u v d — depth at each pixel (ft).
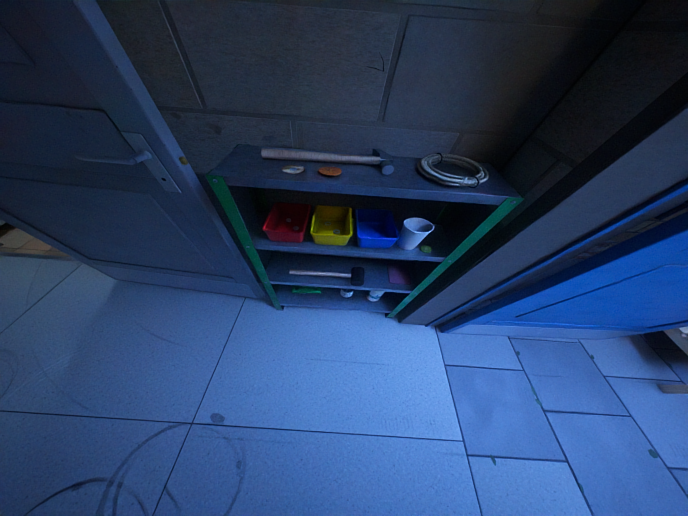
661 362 3.918
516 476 2.796
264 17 1.251
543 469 2.856
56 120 1.490
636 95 1.108
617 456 2.985
